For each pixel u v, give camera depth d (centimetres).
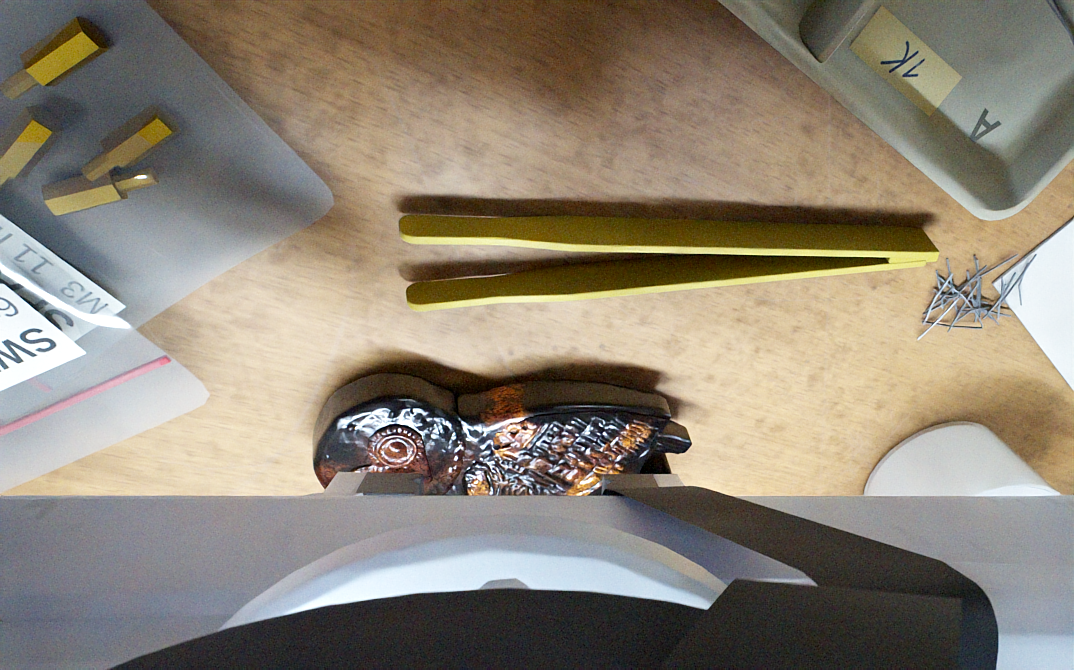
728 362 24.9
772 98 20.3
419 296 20.1
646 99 19.4
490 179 19.6
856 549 9.3
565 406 22.5
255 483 22.9
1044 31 20.7
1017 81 21.4
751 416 26.5
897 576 8.2
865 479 29.8
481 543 7.8
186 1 15.9
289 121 17.6
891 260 22.8
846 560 8.7
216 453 22.0
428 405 21.3
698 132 20.3
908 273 24.7
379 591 7.7
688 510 12.0
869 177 22.4
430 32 17.4
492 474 22.8
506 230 19.7
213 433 21.6
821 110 20.8
